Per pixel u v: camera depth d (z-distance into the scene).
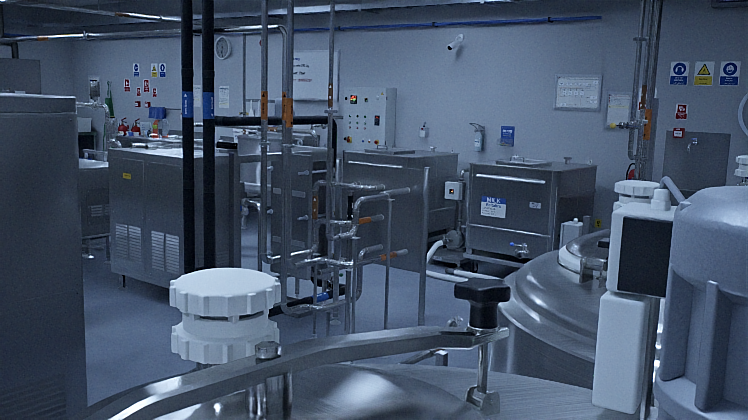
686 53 6.231
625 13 6.509
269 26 4.138
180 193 5.169
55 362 2.654
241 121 4.675
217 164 5.317
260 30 4.187
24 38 5.827
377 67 8.270
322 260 4.370
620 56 6.578
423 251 4.575
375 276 6.491
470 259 6.616
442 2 7.258
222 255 5.459
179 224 5.215
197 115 10.311
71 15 12.016
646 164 3.832
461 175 6.966
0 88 11.191
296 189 5.219
